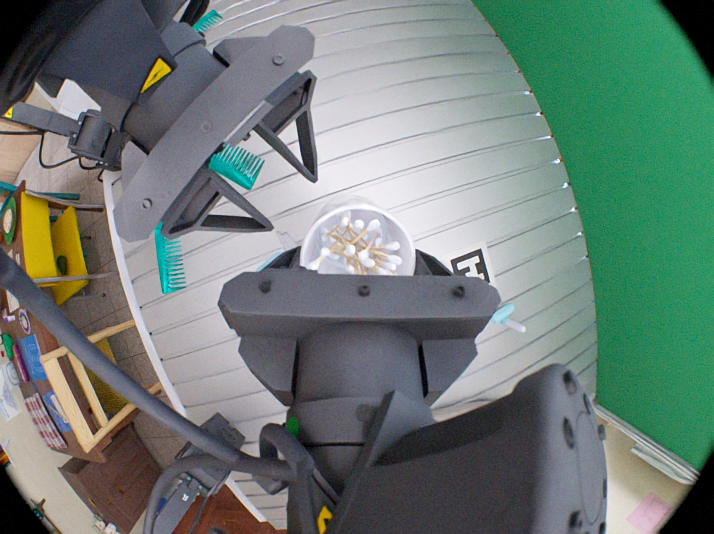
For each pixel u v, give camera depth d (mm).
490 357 531
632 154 303
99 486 728
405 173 514
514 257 521
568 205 520
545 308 538
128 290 495
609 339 494
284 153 142
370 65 488
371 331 115
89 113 284
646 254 339
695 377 183
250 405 517
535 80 469
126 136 411
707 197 145
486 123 504
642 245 346
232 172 485
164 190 92
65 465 663
